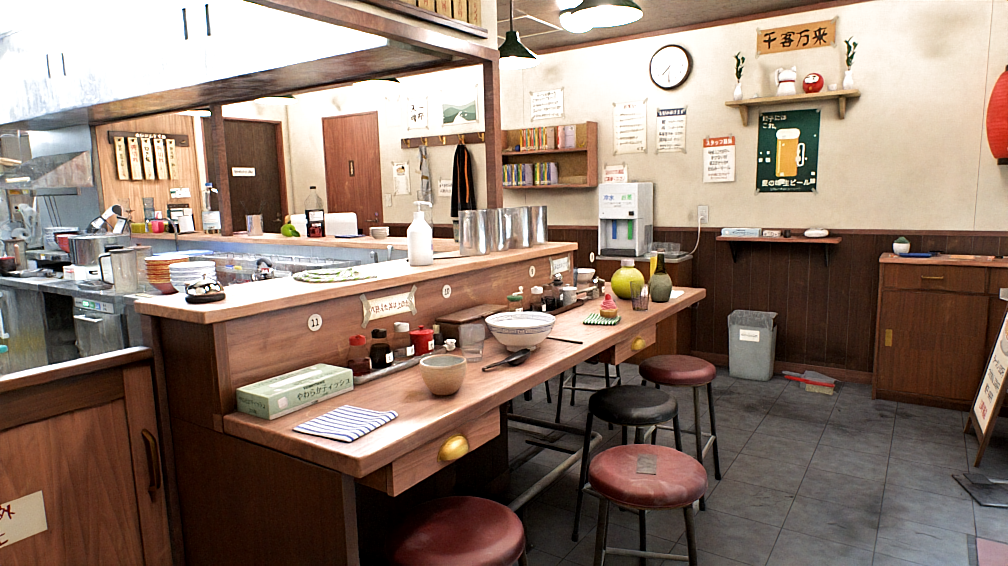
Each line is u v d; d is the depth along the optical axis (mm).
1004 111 3187
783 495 2584
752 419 3419
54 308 3737
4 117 4243
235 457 1328
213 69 2859
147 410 1426
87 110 3675
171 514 1482
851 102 3791
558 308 2303
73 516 1321
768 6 3848
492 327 1761
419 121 5686
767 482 2699
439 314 1940
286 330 1476
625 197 4357
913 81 3605
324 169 6490
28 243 4793
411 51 2339
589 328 2064
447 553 1281
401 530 1372
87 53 3488
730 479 2735
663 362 2609
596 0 2090
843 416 3428
